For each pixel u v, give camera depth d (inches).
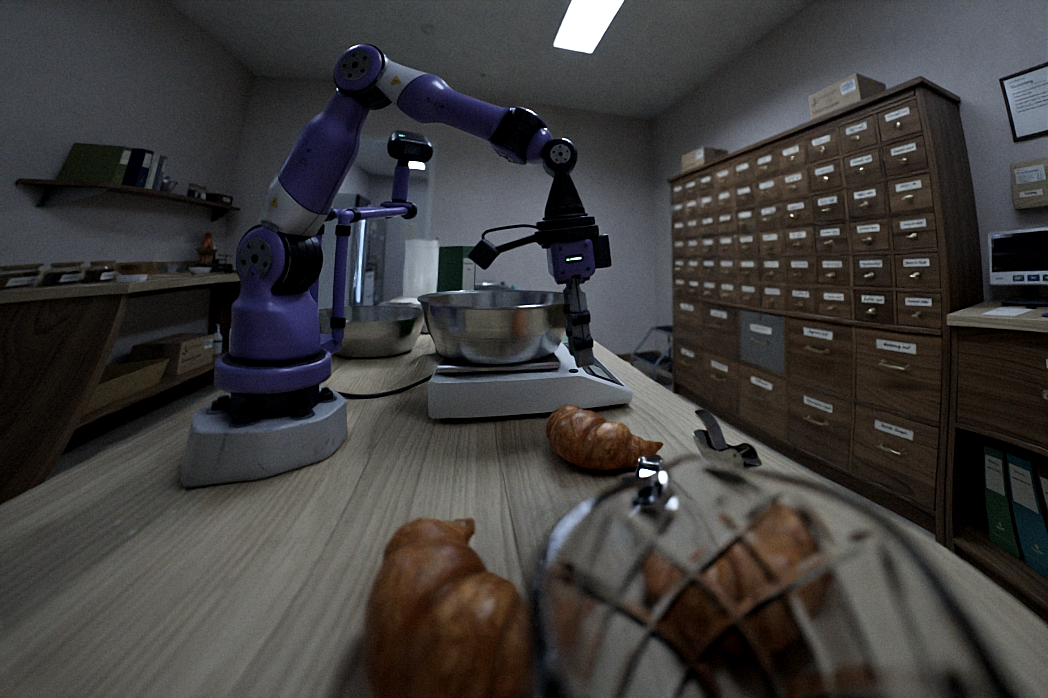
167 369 65.35
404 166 29.57
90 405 52.22
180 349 66.86
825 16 80.62
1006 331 32.99
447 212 128.84
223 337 89.09
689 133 137.23
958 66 52.72
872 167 55.47
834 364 58.56
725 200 92.01
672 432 16.77
